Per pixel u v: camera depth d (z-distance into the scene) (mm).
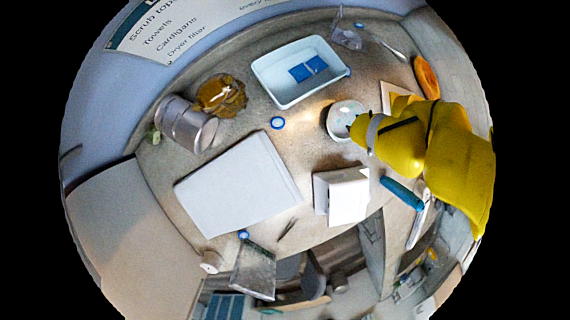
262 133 351
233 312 1300
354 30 272
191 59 245
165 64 188
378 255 772
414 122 133
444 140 66
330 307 1207
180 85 292
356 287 1330
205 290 2013
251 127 357
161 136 362
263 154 347
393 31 240
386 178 352
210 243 448
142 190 377
